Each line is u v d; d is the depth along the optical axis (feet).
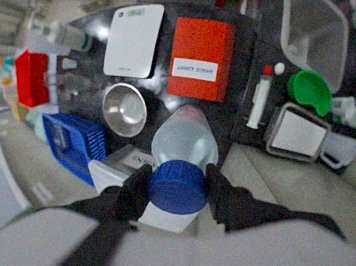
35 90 0.834
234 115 0.883
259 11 0.499
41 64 0.808
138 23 0.659
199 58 0.730
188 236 1.002
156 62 0.821
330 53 0.486
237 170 0.761
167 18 0.670
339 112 0.440
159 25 0.658
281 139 0.682
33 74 0.730
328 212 0.195
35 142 1.395
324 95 0.535
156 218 0.743
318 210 0.226
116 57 0.782
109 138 1.166
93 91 0.988
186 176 0.207
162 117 0.981
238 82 0.786
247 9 0.813
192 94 0.833
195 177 0.215
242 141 0.884
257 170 0.545
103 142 1.191
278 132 0.669
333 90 0.513
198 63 0.744
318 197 0.301
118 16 0.636
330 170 0.635
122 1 2.431
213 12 0.605
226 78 0.752
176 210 0.228
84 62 0.880
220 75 0.752
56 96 1.108
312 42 0.691
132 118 1.014
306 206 0.266
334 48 0.419
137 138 1.099
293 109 0.608
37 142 1.431
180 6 0.616
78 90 1.011
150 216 0.745
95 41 0.786
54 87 1.055
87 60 0.869
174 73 0.794
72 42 0.584
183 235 1.008
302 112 0.570
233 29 0.605
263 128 0.815
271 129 0.712
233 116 0.887
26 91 1.060
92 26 0.721
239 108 0.807
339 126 0.605
